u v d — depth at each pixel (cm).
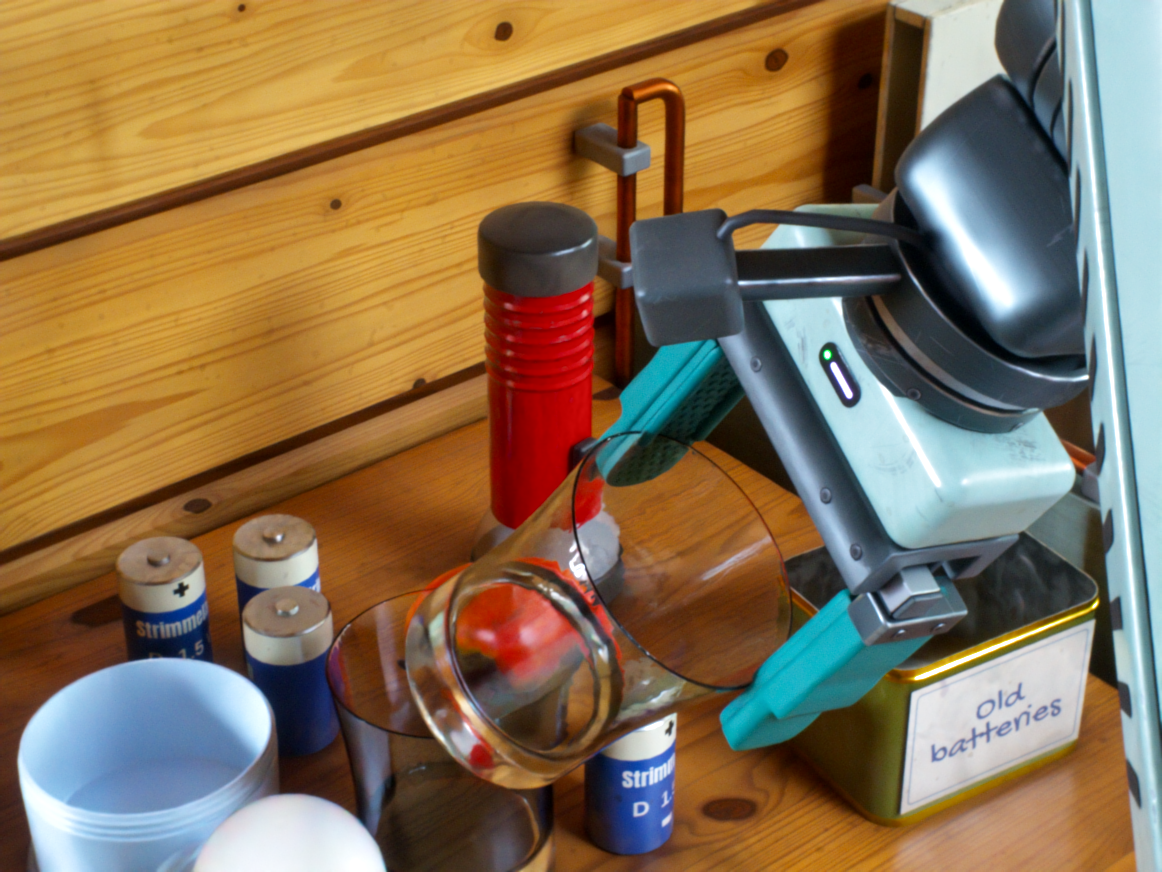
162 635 86.4
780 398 59.1
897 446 55.7
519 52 101.1
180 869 73.8
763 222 51.2
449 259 103.5
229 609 93.6
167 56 89.2
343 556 96.9
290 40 92.7
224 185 95.3
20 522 94.2
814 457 58.2
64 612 93.5
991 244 52.3
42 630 92.4
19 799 83.5
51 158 87.8
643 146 103.4
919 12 108.9
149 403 95.8
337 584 95.1
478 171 102.4
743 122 112.6
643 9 104.9
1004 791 83.6
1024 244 51.8
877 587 57.8
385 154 98.9
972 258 52.5
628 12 104.4
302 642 82.5
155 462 97.4
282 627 82.6
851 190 120.5
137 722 82.0
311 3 92.6
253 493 101.9
